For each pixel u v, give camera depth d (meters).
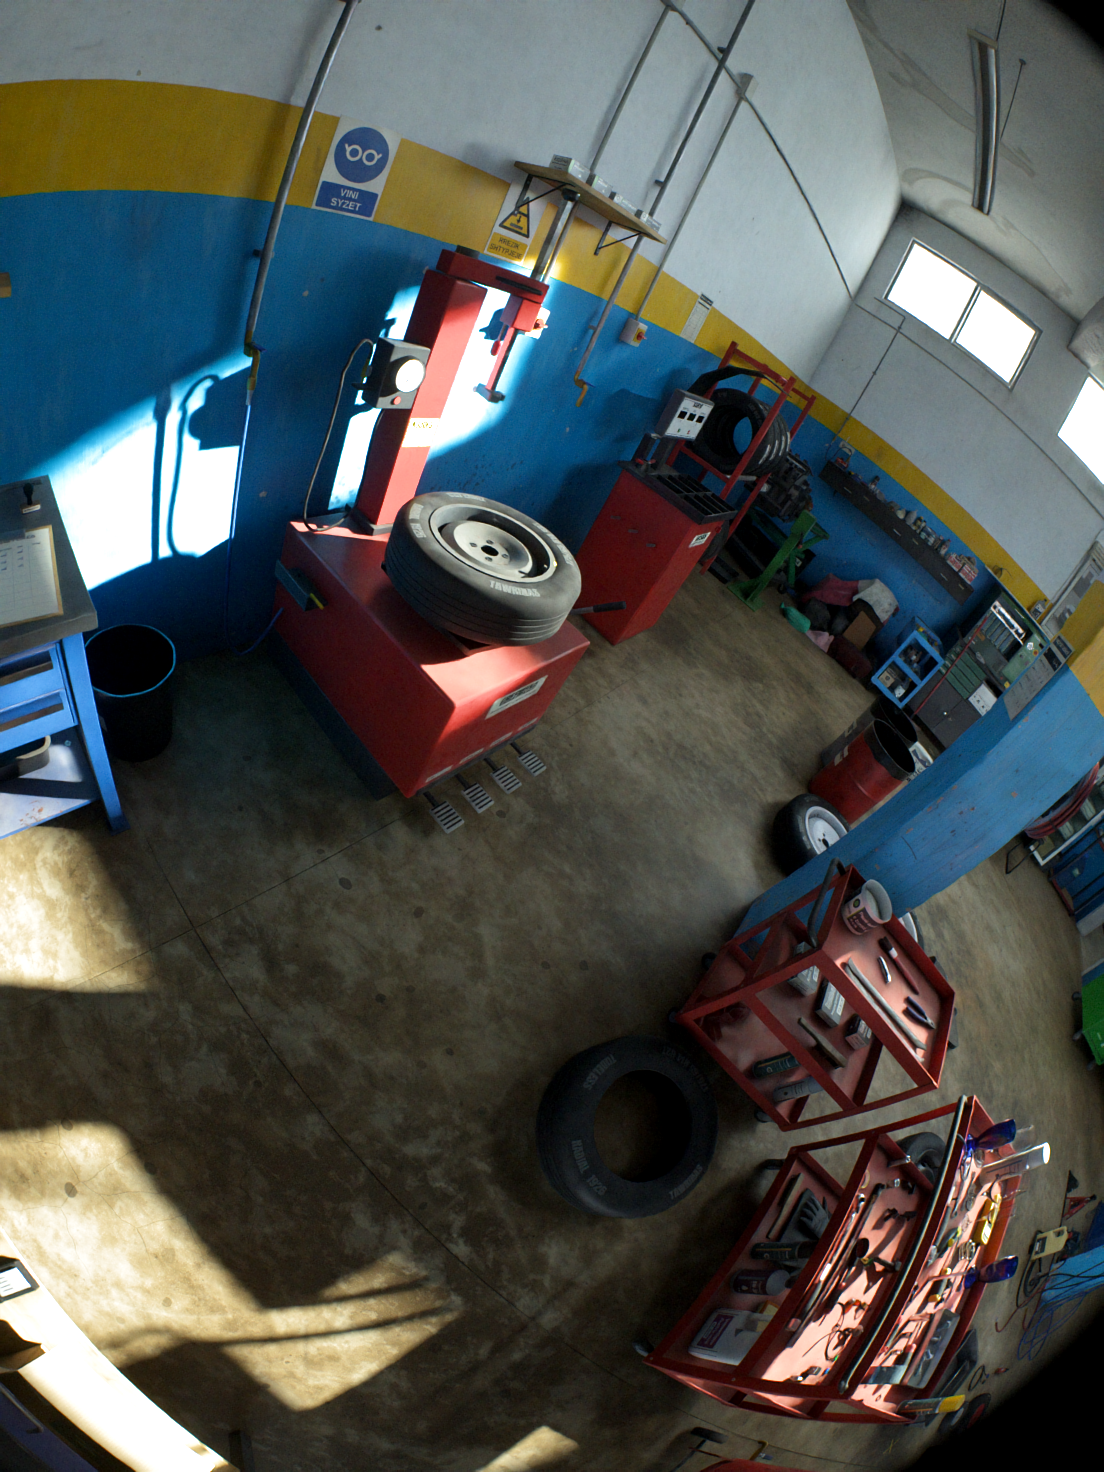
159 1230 0.765
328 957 1.456
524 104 1.067
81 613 0.897
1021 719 0.978
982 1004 1.961
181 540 1.618
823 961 1.079
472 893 1.750
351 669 1.732
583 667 2.804
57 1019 1.044
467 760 1.857
